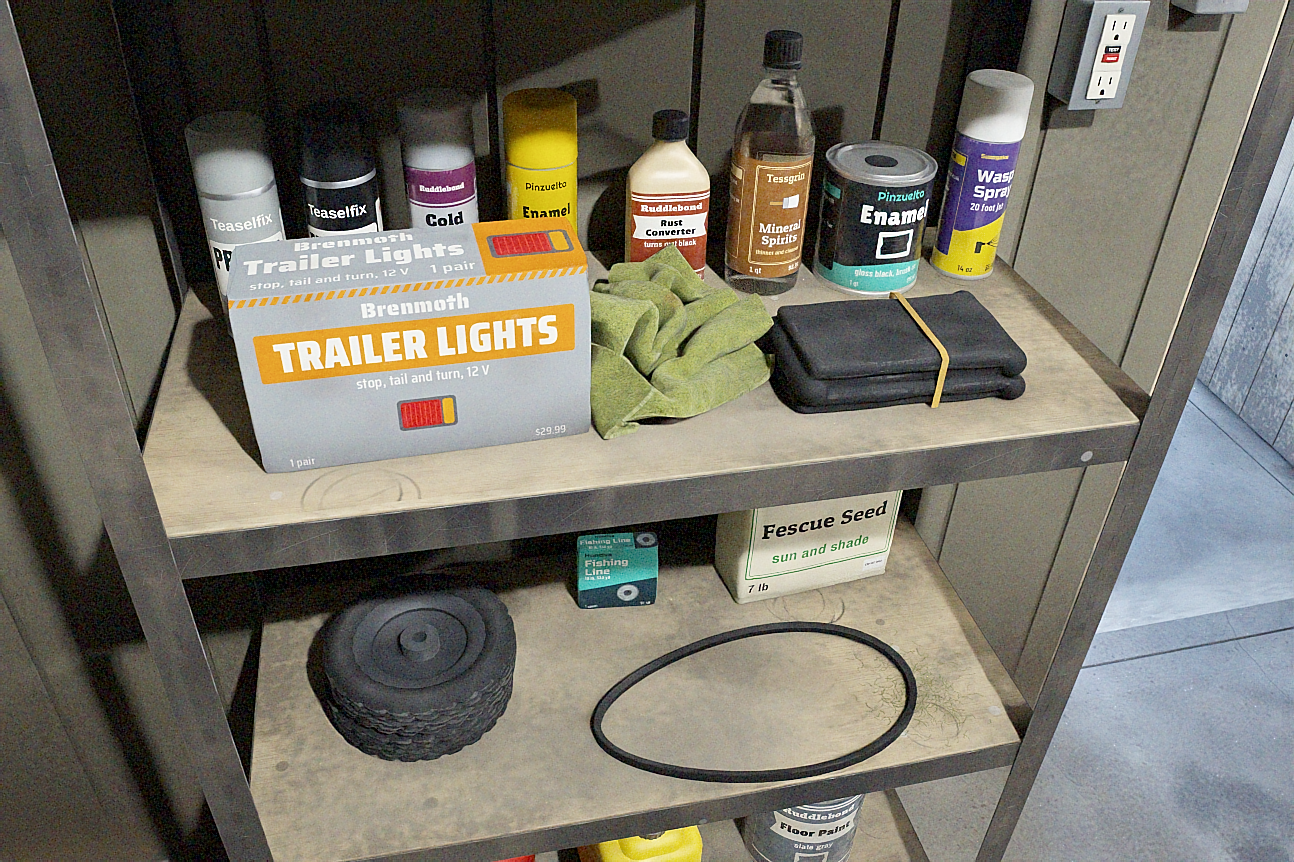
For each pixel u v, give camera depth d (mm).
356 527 758
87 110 925
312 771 1066
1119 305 1322
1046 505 1511
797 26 1024
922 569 1337
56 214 581
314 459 787
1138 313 1338
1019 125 986
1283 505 2294
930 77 1086
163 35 898
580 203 1084
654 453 820
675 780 1070
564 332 778
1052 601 1646
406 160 903
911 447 835
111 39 896
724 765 1087
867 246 1008
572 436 835
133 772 1424
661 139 944
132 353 1070
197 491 767
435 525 772
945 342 872
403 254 759
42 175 567
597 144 1051
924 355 853
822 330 884
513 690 1161
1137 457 893
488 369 779
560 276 751
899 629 1251
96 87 916
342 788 1051
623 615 1260
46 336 620
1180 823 1628
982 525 1505
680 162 955
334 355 741
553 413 818
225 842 927
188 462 795
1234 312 2540
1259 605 2034
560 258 760
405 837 1008
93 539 1190
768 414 867
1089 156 1183
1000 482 1461
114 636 1279
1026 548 1556
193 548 737
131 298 1036
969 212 1036
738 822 1508
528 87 1002
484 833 1014
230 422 839
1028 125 1143
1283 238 2359
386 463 801
